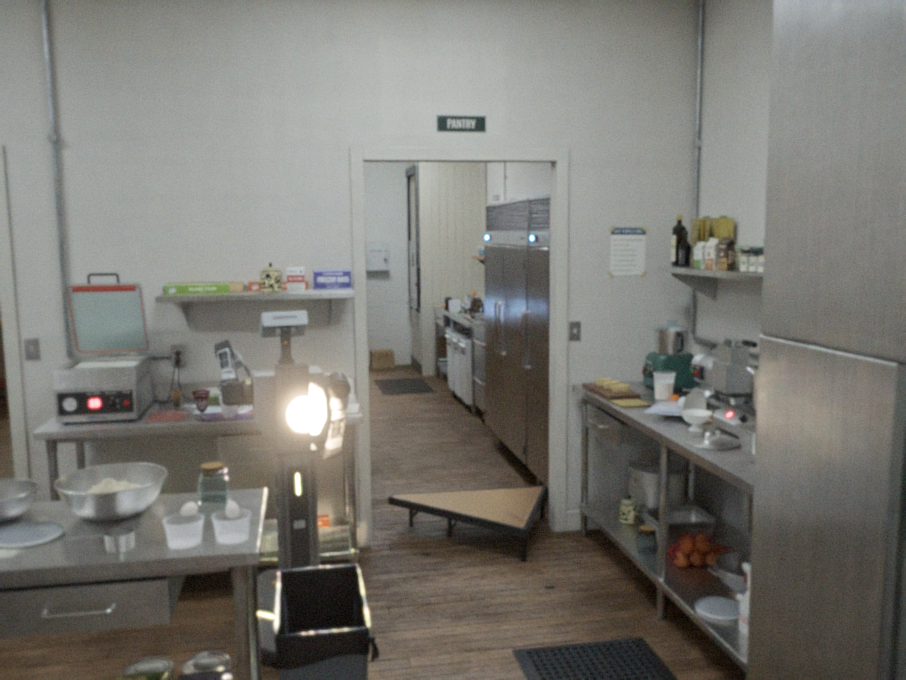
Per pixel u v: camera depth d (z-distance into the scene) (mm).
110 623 2362
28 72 4226
